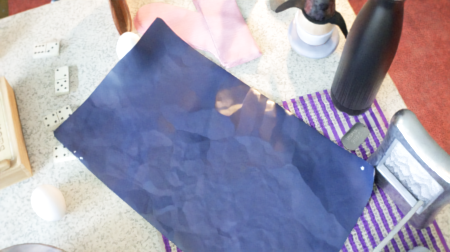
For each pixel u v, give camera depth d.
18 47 0.778
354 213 0.635
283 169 0.667
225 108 0.715
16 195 0.653
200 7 0.808
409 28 1.742
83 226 0.633
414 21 1.759
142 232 0.629
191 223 0.631
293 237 0.621
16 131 0.660
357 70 0.608
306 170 0.666
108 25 0.797
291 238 0.621
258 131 0.696
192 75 0.746
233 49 0.760
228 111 0.712
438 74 1.643
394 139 0.555
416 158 0.536
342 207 0.640
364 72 0.604
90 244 0.621
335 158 0.674
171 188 0.655
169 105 0.720
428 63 1.666
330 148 0.681
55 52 0.760
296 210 0.639
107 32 0.790
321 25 0.696
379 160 0.609
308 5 0.687
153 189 0.654
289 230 0.626
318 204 0.642
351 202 0.642
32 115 0.715
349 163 0.666
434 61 1.670
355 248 0.614
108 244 0.621
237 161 0.673
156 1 0.821
